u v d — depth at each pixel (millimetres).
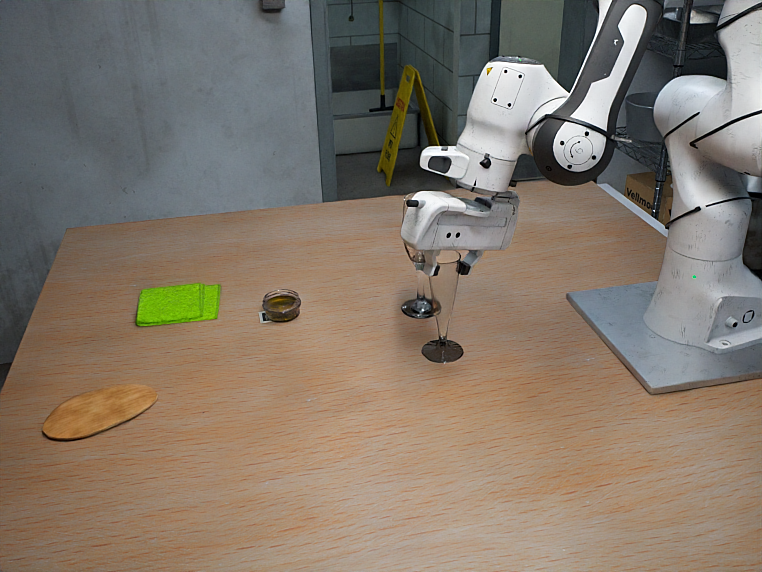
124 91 2397
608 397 1096
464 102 3960
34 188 2477
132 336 1280
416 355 1206
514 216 1138
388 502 922
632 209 1717
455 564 835
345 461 989
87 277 1479
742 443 1000
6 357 2731
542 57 3939
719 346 1162
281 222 1696
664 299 1198
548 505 910
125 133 2457
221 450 1015
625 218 1666
